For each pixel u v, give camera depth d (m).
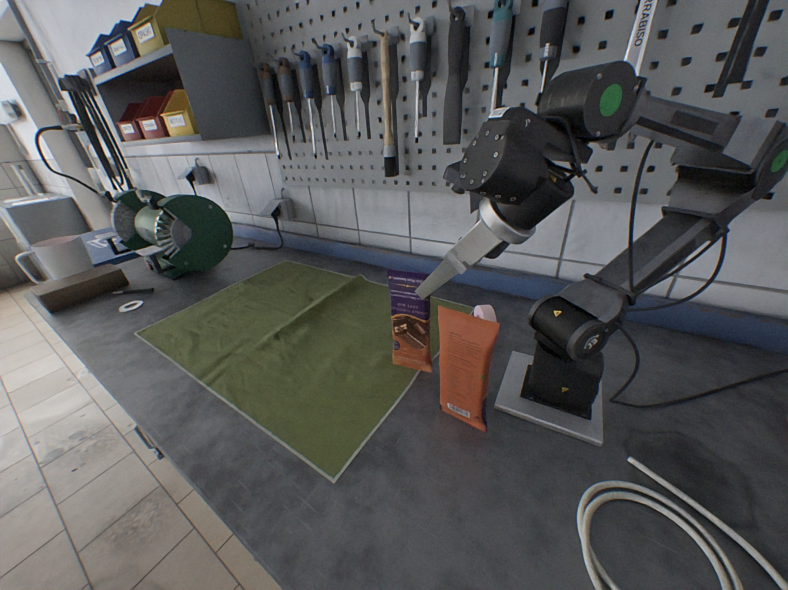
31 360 2.154
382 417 0.475
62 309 0.884
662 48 0.463
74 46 1.555
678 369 0.515
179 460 0.438
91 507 1.240
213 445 0.455
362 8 0.678
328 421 0.476
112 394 0.567
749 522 0.325
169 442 0.465
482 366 0.367
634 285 0.391
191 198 0.897
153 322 0.781
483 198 0.339
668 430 0.422
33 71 2.463
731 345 0.555
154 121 0.956
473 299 0.761
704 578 0.290
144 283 1.005
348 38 0.726
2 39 2.291
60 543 1.134
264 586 0.982
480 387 0.384
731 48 0.428
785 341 0.517
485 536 0.331
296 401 0.516
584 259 0.668
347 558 0.324
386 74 0.679
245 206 1.320
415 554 0.322
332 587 0.304
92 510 1.229
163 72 1.048
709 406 0.449
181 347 0.673
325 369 0.579
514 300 0.743
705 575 0.291
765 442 0.397
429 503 0.364
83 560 1.082
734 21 0.430
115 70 0.950
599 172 0.571
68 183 2.760
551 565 0.306
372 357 0.598
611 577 0.295
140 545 1.109
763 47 0.426
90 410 1.700
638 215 0.582
